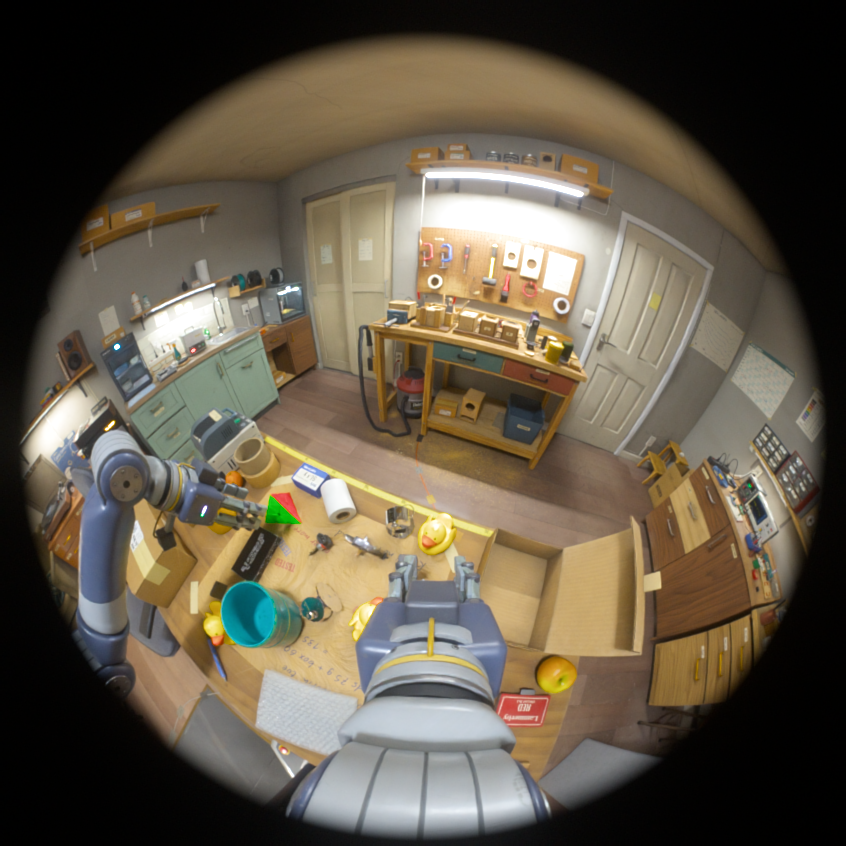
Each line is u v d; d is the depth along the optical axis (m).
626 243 0.811
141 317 0.747
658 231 0.602
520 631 0.297
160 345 1.009
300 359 2.357
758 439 0.400
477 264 1.377
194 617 0.222
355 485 0.526
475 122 0.523
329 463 1.637
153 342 0.934
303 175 1.097
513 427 1.585
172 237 0.653
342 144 0.773
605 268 1.012
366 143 0.812
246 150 0.453
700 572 0.519
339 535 0.430
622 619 0.166
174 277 0.876
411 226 1.335
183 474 0.178
